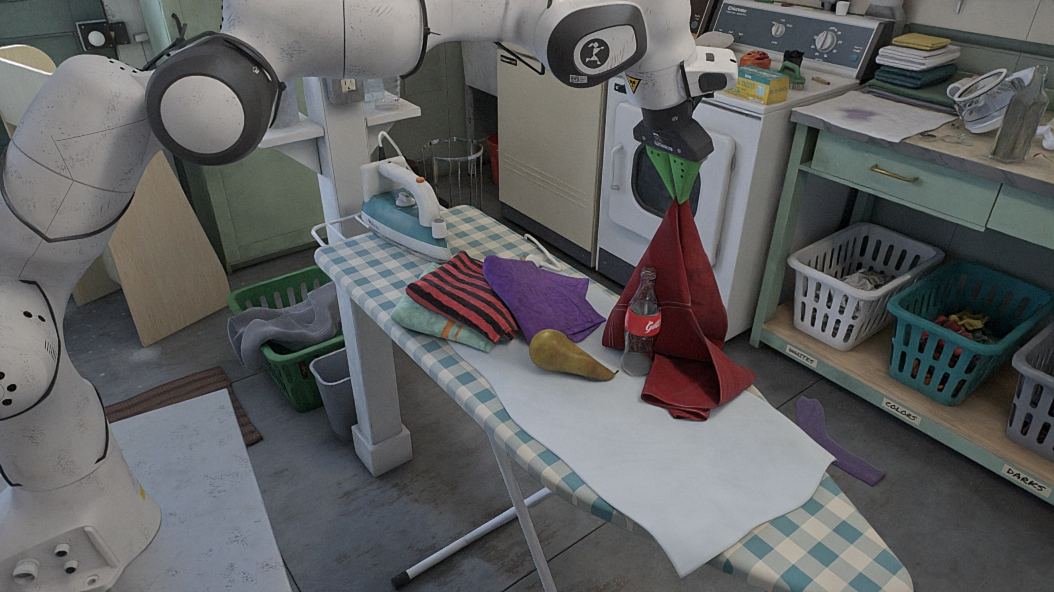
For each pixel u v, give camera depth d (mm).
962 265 2359
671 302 991
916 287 2212
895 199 1979
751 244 2370
